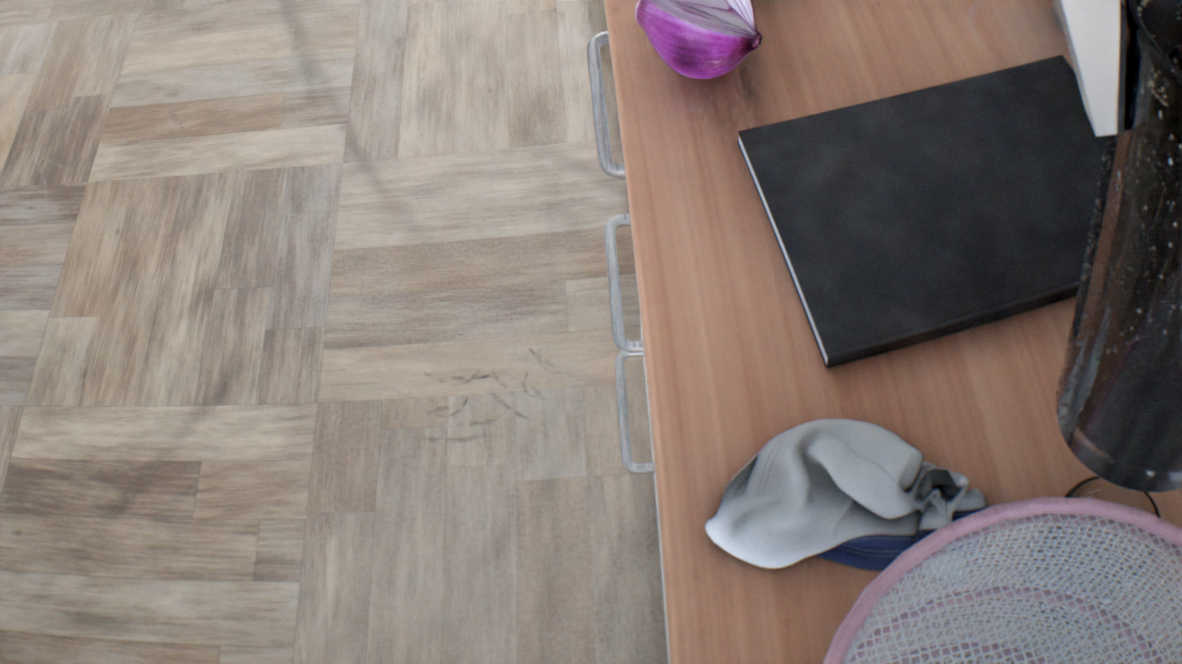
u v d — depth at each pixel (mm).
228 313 1734
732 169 693
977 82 693
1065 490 491
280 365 1647
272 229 1849
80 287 1816
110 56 2252
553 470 1449
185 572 1409
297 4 2276
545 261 1713
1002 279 582
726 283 632
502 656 1263
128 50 2257
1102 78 243
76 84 2205
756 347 596
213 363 1666
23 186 2014
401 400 1571
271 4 2290
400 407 1562
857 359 576
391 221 1823
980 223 613
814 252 623
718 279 635
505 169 1866
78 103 2161
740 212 667
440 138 1942
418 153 1924
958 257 600
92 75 2217
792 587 490
